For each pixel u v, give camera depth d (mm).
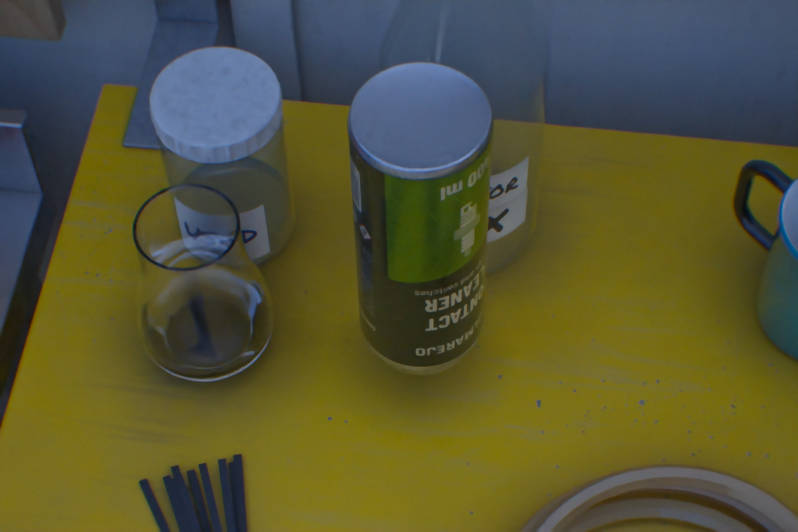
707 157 969
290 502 858
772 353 898
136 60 1101
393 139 719
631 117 1079
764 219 945
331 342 909
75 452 877
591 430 876
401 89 733
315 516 854
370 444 875
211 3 1016
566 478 861
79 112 1157
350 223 951
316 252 941
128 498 862
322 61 1075
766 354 898
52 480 869
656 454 867
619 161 970
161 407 890
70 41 1094
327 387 894
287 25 1039
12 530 854
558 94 1070
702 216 947
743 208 906
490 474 864
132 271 938
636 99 1063
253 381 897
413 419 882
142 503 860
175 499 852
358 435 878
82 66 1114
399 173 710
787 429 873
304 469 868
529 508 853
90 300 928
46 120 1170
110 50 1096
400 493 859
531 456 869
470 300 811
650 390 888
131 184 970
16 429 886
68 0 1060
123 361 906
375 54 1062
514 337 908
